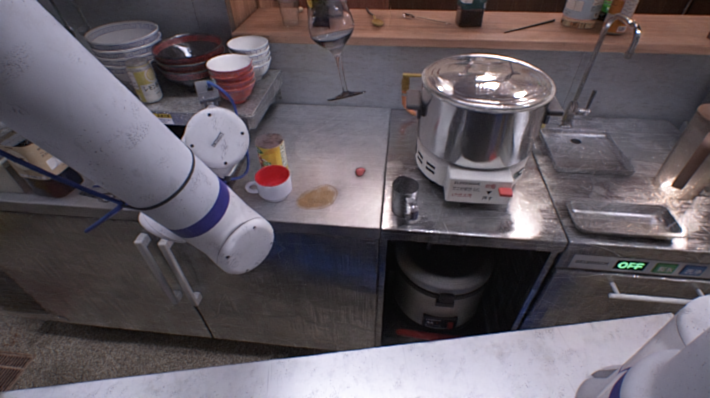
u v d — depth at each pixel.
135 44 1.094
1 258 1.200
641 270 0.905
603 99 1.249
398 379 0.660
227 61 1.098
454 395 0.639
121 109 0.367
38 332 1.578
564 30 1.200
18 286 1.321
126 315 1.369
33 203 0.991
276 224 0.937
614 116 1.285
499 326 1.284
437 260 1.243
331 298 1.140
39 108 0.314
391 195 0.993
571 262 0.914
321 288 1.110
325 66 1.281
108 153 0.370
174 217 0.468
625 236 0.867
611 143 1.146
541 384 0.650
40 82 0.305
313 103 1.381
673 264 0.879
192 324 1.358
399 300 1.394
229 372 0.673
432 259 1.247
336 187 1.021
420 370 0.671
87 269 1.186
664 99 1.227
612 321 0.737
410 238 0.916
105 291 1.268
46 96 0.312
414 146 1.163
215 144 0.601
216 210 0.504
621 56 1.153
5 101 0.301
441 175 0.957
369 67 1.266
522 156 0.898
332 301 1.151
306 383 0.657
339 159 1.117
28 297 1.373
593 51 1.081
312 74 1.306
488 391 0.643
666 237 0.852
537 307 1.041
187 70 1.067
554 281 0.958
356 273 1.041
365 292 1.099
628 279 0.921
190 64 1.056
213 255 0.553
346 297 1.127
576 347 0.699
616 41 1.122
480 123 0.815
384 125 1.258
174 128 1.225
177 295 1.195
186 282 1.114
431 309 1.277
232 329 1.349
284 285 1.122
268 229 0.587
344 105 1.372
